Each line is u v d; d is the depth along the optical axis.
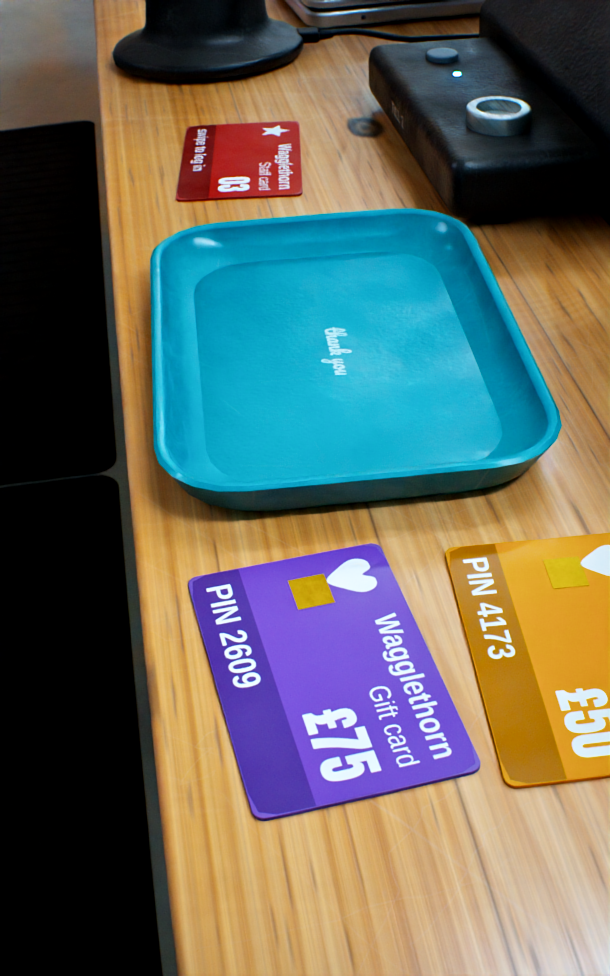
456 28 0.731
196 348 0.442
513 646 0.328
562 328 0.454
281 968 0.258
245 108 0.637
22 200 2.797
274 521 0.374
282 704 0.316
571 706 0.310
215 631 0.337
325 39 0.721
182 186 0.560
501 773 0.296
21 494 1.942
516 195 0.509
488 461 0.366
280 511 0.378
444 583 0.350
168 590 0.352
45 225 2.684
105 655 1.663
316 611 0.342
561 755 0.298
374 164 0.574
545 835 0.281
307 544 0.366
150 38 0.678
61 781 1.496
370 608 0.342
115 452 2.033
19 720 1.576
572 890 0.269
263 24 0.681
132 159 0.591
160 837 1.439
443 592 0.347
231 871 0.278
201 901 0.272
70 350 2.272
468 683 0.320
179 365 0.428
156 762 0.306
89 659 1.658
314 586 0.349
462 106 0.545
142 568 0.361
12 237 2.650
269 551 0.364
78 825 1.442
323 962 0.258
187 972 0.258
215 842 0.284
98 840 1.425
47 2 4.101
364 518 0.374
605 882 0.270
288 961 0.259
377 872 0.276
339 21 0.728
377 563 0.356
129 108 0.645
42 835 1.433
